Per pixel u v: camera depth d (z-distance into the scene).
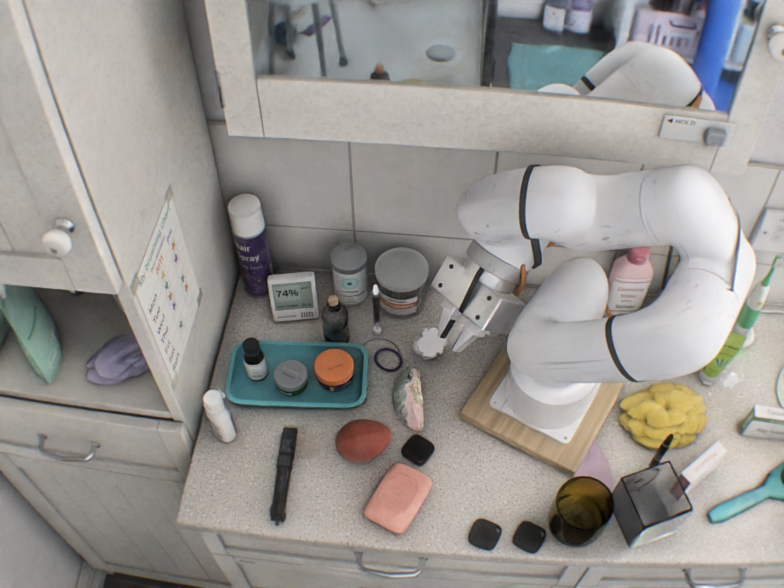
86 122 0.701
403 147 1.091
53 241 0.711
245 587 1.353
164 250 0.950
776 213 1.091
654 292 1.279
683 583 1.148
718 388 1.169
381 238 1.244
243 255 1.204
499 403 1.135
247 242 1.177
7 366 1.107
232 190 1.191
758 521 1.028
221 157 1.138
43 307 1.073
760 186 1.068
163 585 1.805
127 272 0.839
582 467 1.092
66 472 1.251
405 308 1.230
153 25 0.835
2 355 1.120
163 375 0.986
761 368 1.190
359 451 1.062
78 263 0.786
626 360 0.768
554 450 1.092
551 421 1.089
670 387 1.143
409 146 1.089
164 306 0.965
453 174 1.122
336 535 1.034
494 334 0.943
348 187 1.163
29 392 1.080
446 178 1.129
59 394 1.079
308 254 1.292
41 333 1.046
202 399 1.157
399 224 1.215
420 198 1.166
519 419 1.118
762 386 1.169
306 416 1.148
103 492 1.317
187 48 0.958
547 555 1.012
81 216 0.727
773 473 1.061
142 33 0.807
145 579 1.813
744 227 1.136
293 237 1.263
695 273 0.750
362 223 1.221
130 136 0.812
